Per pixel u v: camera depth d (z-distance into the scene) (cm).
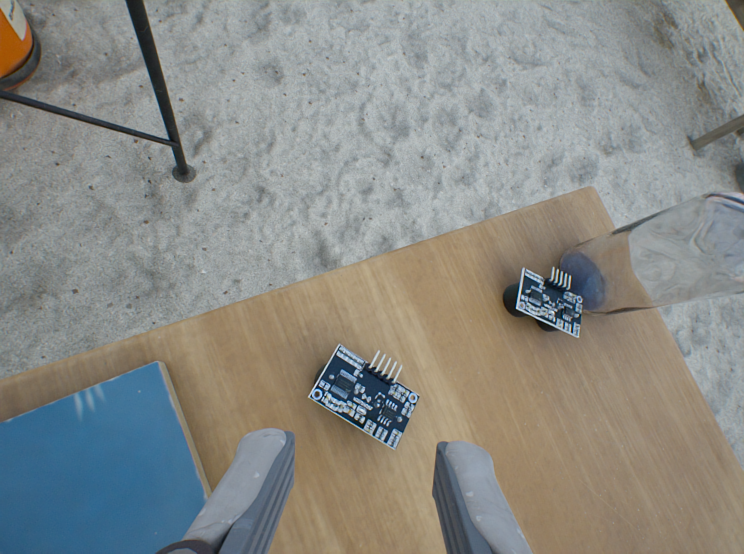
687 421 19.3
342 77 111.4
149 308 77.5
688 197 157.3
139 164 84.6
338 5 118.9
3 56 74.2
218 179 90.0
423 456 14.1
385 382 13.0
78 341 71.8
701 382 128.8
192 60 96.2
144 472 10.2
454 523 7.2
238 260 86.4
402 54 122.7
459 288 16.7
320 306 14.3
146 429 10.5
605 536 15.8
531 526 14.8
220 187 89.6
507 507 7.3
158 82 59.0
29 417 9.7
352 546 12.4
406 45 124.4
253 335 13.2
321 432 13.1
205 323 12.8
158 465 10.4
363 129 108.8
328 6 117.3
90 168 80.9
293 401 13.0
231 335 12.9
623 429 17.7
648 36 183.5
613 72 164.0
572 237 20.1
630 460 17.3
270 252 89.5
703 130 176.8
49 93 82.3
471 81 130.6
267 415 12.6
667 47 187.0
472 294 16.8
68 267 74.6
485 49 138.1
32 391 10.7
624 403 18.2
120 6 93.5
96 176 80.9
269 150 96.7
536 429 16.1
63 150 80.1
